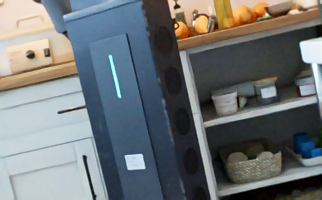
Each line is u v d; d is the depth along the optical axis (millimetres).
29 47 1635
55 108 1512
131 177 1054
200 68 1946
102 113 1060
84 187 1534
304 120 1976
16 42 1646
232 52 1940
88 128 1514
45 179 1536
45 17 1927
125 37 984
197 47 1510
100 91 1047
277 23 1466
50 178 1536
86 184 1533
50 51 1636
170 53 1014
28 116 1513
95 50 1030
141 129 1012
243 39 1510
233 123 1973
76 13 1036
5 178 1527
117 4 977
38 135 1513
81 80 1071
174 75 1019
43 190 1540
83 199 1546
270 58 1946
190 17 1936
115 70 1014
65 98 1509
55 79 1495
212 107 1834
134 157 1037
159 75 970
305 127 1979
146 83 984
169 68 1005
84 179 1531
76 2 1051
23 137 1513
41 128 1518
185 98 1046
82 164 1526
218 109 1605
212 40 1469
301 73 1826
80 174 1536
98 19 1012
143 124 1007
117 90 1023
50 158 1522
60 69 1471
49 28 1644
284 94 1748
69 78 1495
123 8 974
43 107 1511
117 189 1085
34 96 1500
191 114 1060
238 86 1815
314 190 1793
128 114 1021
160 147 1000
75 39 1055
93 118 1076
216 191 1564
